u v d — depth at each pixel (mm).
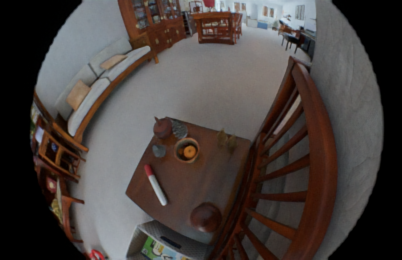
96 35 701
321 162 76
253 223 250
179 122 578
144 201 458
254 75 1245
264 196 224
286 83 252
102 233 342
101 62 1040
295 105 933
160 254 259
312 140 107
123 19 979
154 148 507
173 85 1273
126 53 1467
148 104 1144
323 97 113
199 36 2047
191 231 370
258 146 470
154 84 1362
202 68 1428
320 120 97
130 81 1603
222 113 957
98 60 965
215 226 319
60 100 469
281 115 284
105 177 706
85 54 714
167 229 439
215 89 1140
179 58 1767
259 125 856
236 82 1180
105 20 643
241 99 1028
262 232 192
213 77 1271
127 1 592
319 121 98
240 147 583
